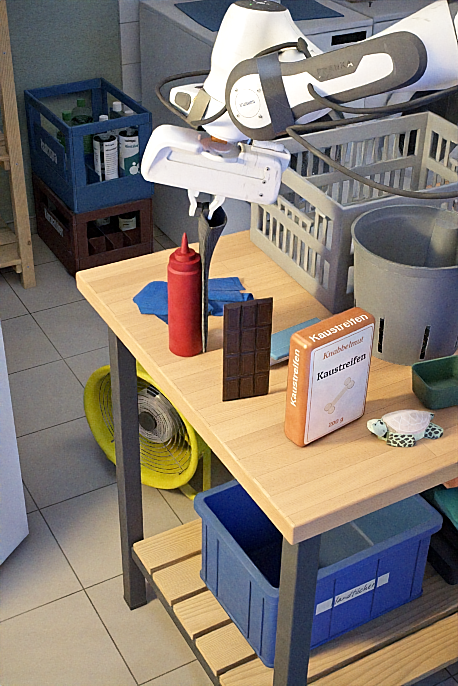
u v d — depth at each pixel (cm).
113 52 351.4
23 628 216.6
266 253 183.4
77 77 349.4
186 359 154.8
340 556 206.0
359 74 111.4
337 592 180.8
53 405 283.8
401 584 191.4
